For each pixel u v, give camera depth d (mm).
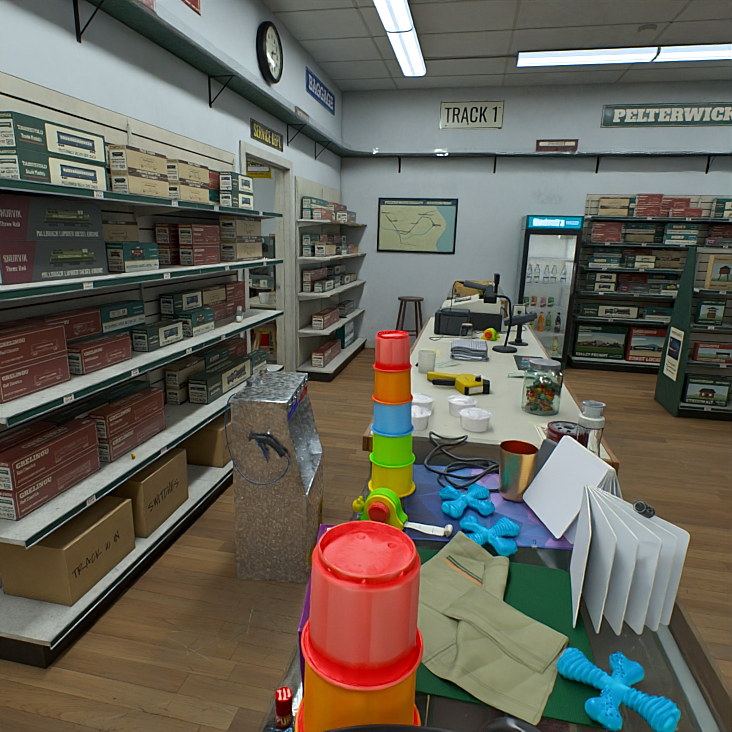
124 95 2484
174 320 2658
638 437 4022
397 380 1023
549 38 4488
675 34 4330
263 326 5839
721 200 5641
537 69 5312
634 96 5685
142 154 2270
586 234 6083
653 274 5952
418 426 1530
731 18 3993
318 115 5459
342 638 302
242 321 3334
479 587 770
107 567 2080
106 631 1945
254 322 3311
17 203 1652
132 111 2549
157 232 2745
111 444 2208
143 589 2177
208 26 3182
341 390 5032
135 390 2550
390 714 314
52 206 1788
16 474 1740
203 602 2111
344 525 349
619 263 5999
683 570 2400
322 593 306
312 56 5103
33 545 1865
